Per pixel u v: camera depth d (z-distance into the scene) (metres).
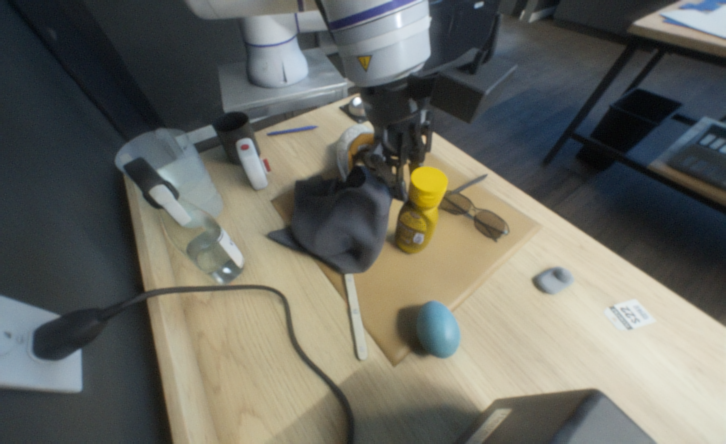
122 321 0.336
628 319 0.404
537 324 0.404
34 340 0.210
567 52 2.824
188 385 0.330
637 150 1.827
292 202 0.571
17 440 0.175
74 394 0.228
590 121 2.050
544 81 2.454
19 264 0.242
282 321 0.418
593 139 1.511
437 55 2.297
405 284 0.449
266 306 0.433
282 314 0.424
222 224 0.540
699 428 0.325
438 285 0.447
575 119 1.517
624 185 1.631
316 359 0.383
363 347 0.383
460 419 0.337
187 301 0.442
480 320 0.410
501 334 0.397
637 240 1.390
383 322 0.412
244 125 0.584
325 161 0.651
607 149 1.461
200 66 1.730
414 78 0.265
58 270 0.281
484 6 2.232
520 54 2.827
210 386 0.366
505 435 0.220
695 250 1.345
